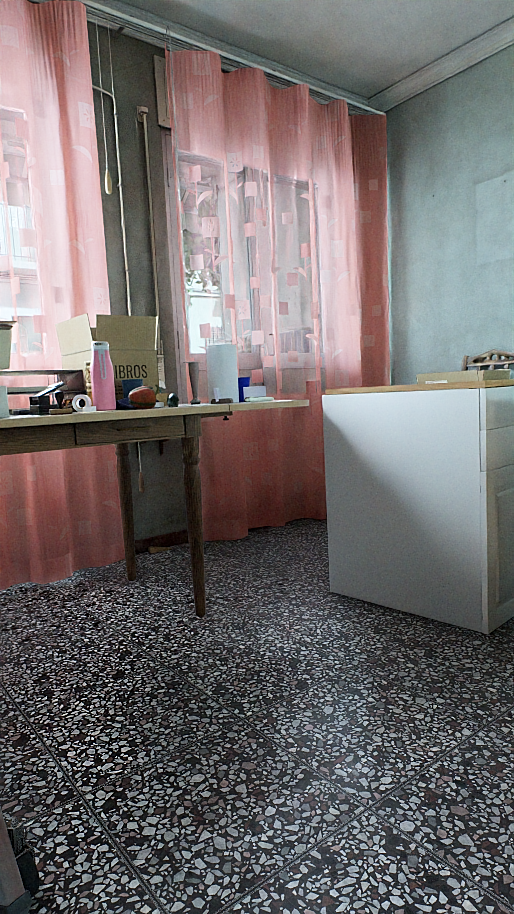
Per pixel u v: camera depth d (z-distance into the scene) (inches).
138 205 112.55
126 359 86.86
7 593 95.67
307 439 133.86
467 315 133.07
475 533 70.45
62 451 98.85
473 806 42.38
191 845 40.06
